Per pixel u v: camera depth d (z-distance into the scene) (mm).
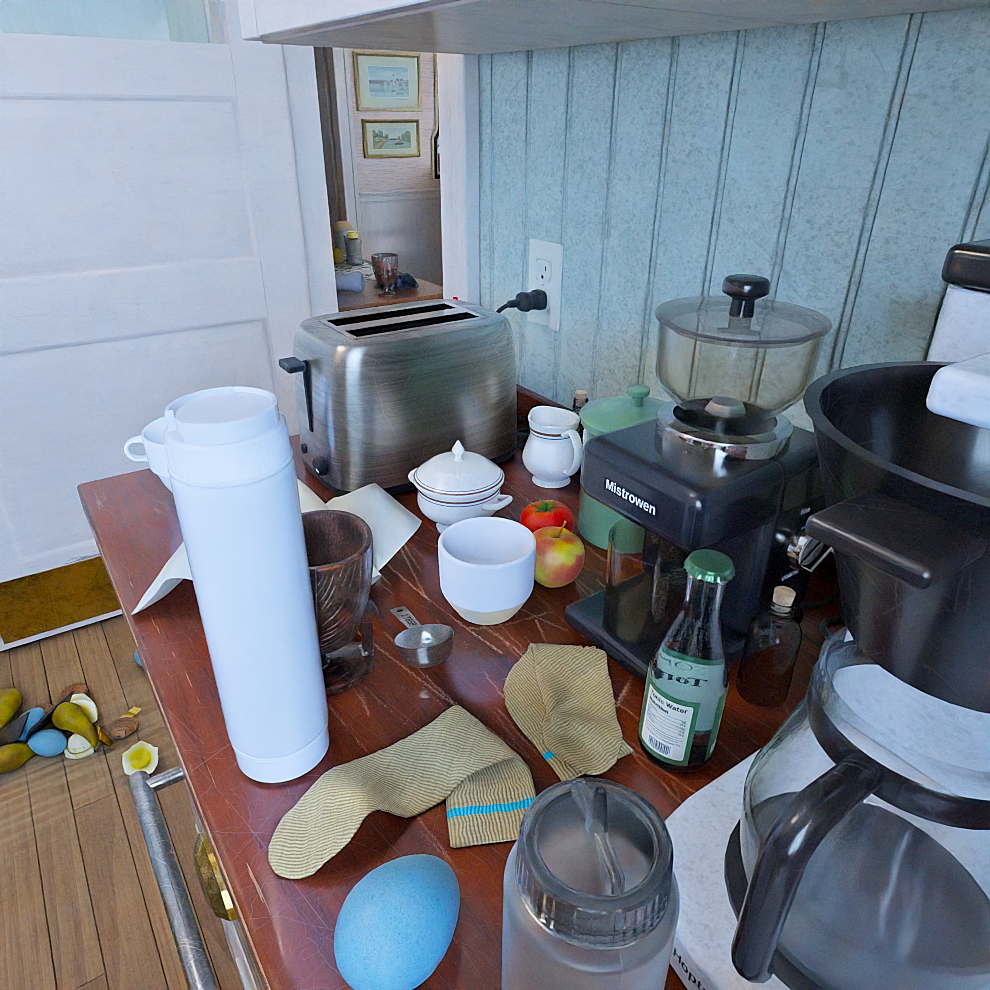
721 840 423
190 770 518
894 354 637
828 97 626
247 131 1824
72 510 1954
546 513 760
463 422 896
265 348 2077
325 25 674
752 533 566
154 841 752
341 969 364
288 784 507
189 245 1857
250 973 870
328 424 836
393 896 373
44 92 1577
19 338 1730
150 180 1753
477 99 1021
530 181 979
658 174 800
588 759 520
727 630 621
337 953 367
